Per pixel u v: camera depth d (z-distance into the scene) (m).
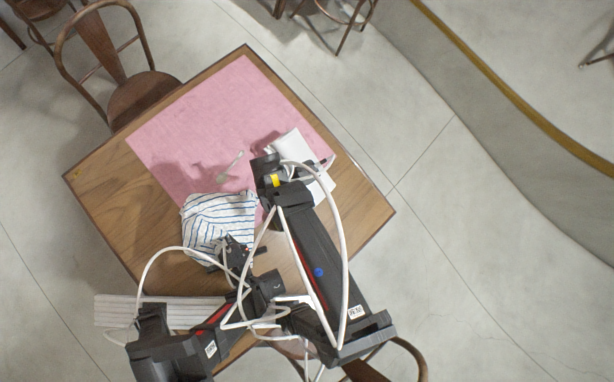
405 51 1.704
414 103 1.676
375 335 0.294
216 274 0.773
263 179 0.498
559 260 1.471
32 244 1.525
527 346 1.378
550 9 1.393
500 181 1.573
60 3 1.302
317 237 0.391
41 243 1.526
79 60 1.740
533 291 1.436
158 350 0.337
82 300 1.468
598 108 1.267
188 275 0.773
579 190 1.322
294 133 0.771
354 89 1.690
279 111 0.858
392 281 1.471
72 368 1.396
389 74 1.714
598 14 1.377
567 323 1.402
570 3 1.397
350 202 0.806
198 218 0.739
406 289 1.460
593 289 1.439
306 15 1.798
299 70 1.713
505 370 1.354
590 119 1.256
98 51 0.979
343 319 0.279
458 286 1.452
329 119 1.651
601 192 1.273
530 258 1.475
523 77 1.309
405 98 1.682
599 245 1.427
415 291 1.456
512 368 1.356
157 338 0.375
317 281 0.359
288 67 1.717
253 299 0.496
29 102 1.689
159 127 0.851
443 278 1.465
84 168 0.831
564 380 1.347
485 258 1.480
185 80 1.701
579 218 1.402
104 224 0.800
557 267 1.463
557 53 1.336
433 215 1.537
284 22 1.784
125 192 0.816
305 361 0.556
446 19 1.382
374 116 1.656
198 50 1.741
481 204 1.545
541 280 1.449
